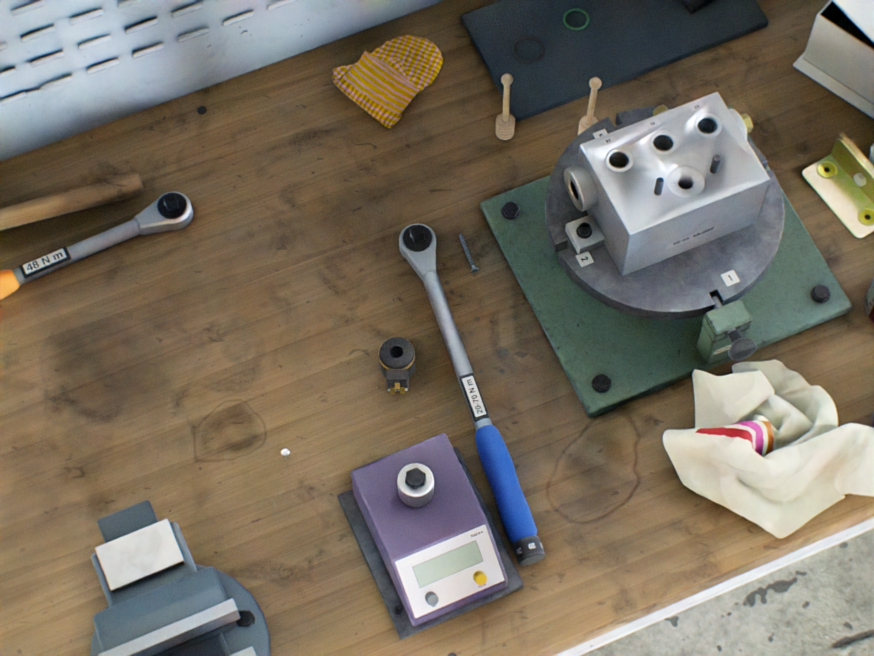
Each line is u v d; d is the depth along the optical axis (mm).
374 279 1921
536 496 1817
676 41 2032
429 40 2049
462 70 2031
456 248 1936
